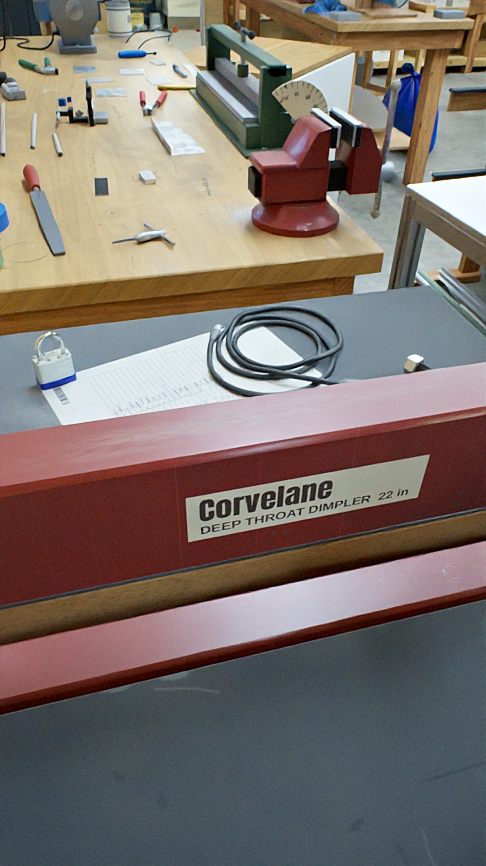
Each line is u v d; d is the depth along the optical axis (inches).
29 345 30.83
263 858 14.54
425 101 136.29
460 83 235.74
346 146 39.64
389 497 16.54
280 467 14.71
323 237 39.97
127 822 15.06
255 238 39.67
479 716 17.16
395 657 18.46
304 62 105.63
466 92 89.96
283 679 17.88
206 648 19.46
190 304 38.76
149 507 14.42
